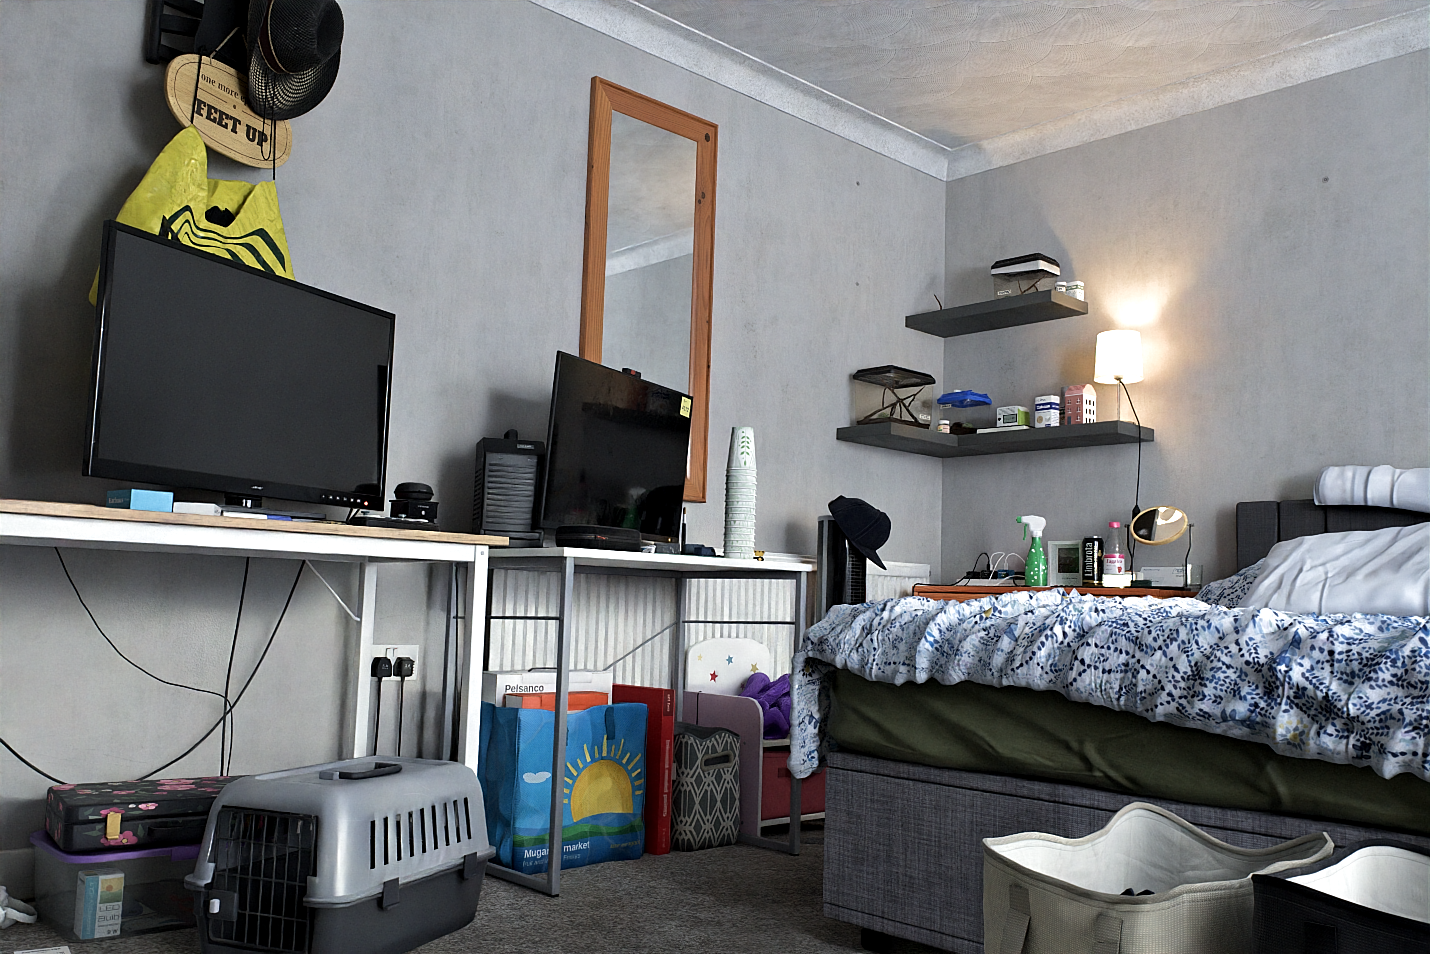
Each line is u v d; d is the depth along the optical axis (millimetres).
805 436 4034
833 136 4215
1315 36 3585
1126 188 4099
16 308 2444
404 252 3049
